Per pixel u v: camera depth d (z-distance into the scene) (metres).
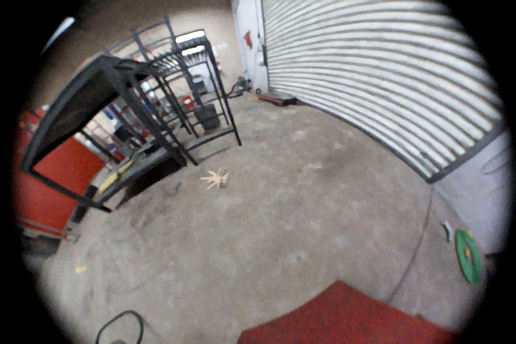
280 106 1.359
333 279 0.275
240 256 0.374
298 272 0.316
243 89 2.791
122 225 0.472
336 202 0.462
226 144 0.874
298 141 0.786
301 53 0.892
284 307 0.243
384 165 0.551
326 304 0.187
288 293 0.273
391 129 0.565
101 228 0.445
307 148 0.724
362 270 0.264
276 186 0.561
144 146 0.795
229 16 1.199
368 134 0.792
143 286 0.257
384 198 0.418
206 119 0.964
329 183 0.531
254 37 1.321
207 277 0.322
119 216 0.525
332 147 0.710
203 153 0.844
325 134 0.824
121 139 1.163
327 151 0.687
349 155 0.644
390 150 0.639
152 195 0.626
